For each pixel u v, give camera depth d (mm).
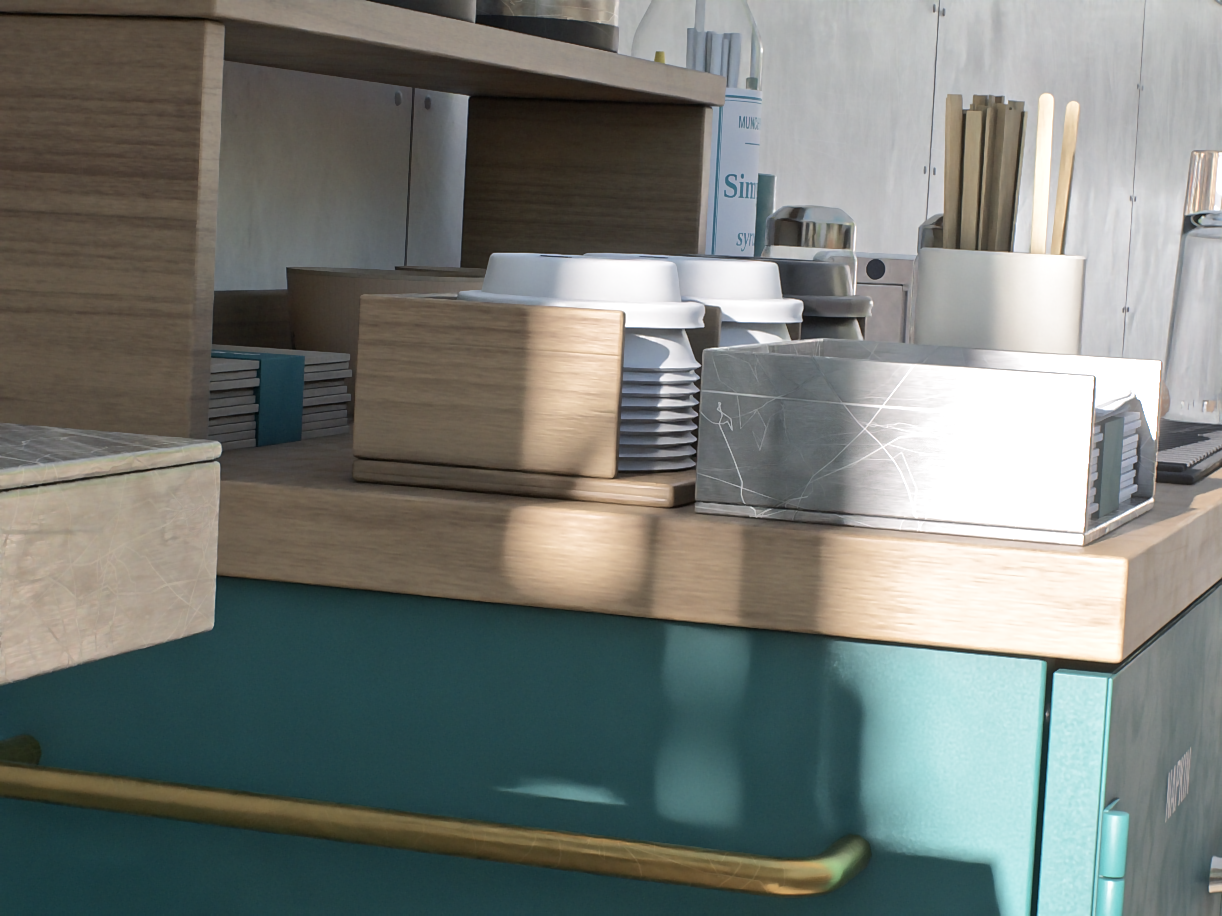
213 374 1045
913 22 2553
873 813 900
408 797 950
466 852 891
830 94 2301
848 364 902
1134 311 3897
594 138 1515
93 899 990
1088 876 882
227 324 1266
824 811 905
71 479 410
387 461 963
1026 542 887
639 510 922
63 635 410
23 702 994
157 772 979
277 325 1314
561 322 939
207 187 971
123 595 426
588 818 931
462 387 951
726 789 915
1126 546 890
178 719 975
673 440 974
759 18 2096
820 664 903
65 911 994
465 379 951
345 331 1236
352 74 1346
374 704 952
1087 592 865
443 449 955
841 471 905
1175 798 1039
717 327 1035
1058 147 3269
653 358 965
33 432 450
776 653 907
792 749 907
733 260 1116
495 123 1532
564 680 930
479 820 896
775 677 908
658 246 1508
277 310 1313
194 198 966
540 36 1368
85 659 417
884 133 2482
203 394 980
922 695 893
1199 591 1029
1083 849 882
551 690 932
